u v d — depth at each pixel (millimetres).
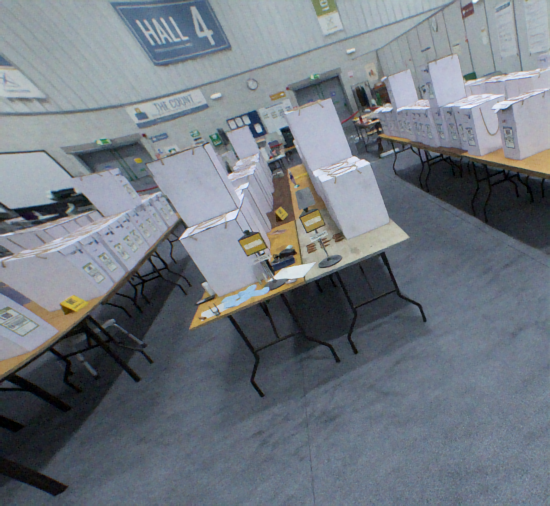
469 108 3323
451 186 5508
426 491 1711
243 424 2461
